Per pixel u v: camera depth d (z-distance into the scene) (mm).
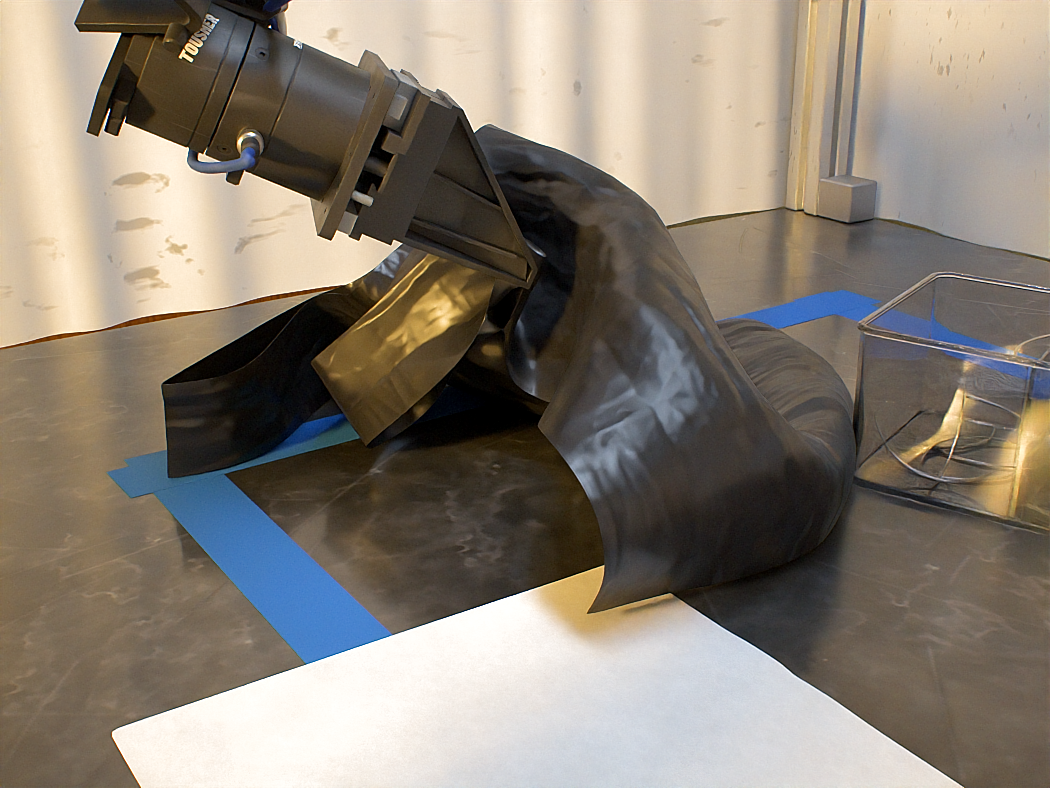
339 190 524
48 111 809
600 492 482
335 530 591
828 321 885
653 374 515
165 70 512
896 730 446
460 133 574
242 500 620
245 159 491
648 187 1117
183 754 433
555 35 1011
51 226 836
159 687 472
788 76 1179
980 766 427
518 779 420
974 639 501
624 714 453
